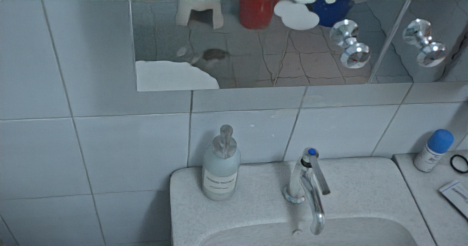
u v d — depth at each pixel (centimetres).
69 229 102.4
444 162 95.0
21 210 93.4
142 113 75.0
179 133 80.5
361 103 80.8
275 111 79.3
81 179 87.6
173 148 83.7
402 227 84.4
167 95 72.4
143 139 80.4
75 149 80.0
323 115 82.1
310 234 87.3
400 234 85.3
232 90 73.6
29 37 60.1
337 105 80.3
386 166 92.8
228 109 77.1
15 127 73.5
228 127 72.5
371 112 83.3
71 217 98.3
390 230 86.5
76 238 106.2
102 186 90.5
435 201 88.0
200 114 77.2
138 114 75.3
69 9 57.6
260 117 80.0
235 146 75.1
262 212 82.9
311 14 45.4
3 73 64.3
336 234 88.7
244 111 78.2
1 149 77.3
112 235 107.5
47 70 65.0
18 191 87.9
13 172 82.9
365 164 92.7
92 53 63.7
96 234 106.0
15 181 85.1
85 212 97.5
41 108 70.9
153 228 107.5
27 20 58.0
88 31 60.6
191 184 85.6
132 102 72.6
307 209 84.2
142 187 92.8
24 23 58.3
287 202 84.8
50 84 67.2
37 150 78.8
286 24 45.9
